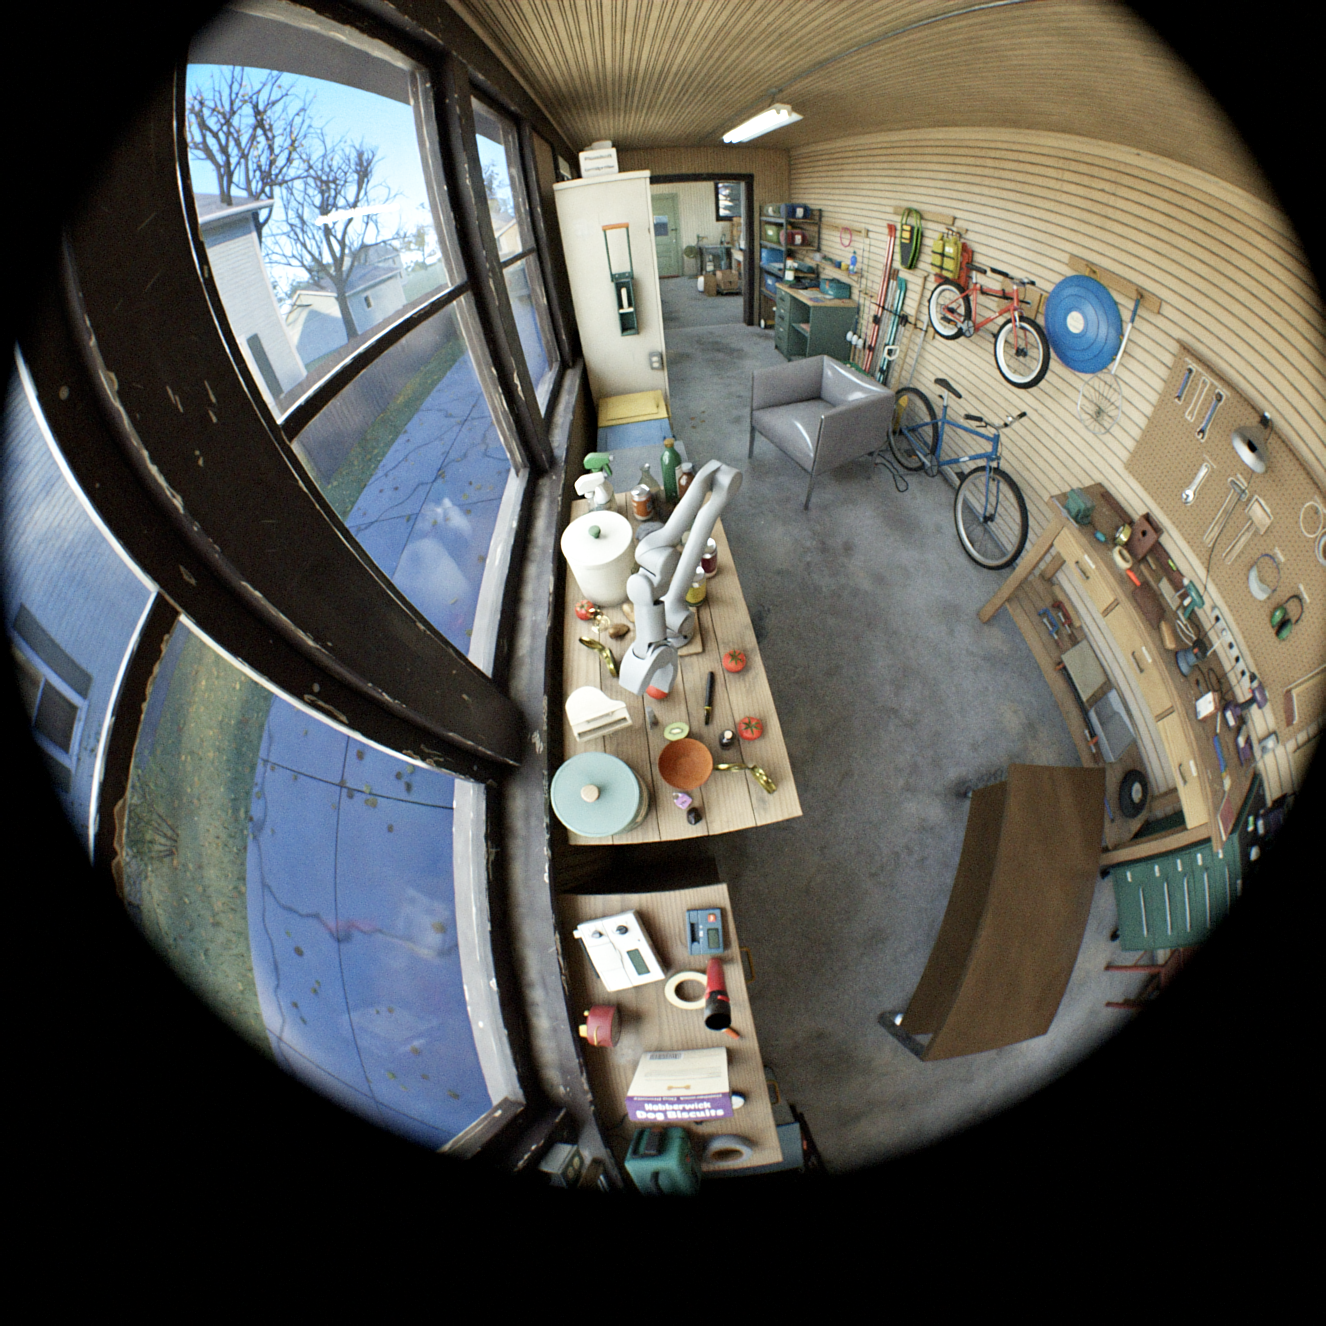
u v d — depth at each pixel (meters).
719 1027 0.190
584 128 2.050
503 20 0.417
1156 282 0.538
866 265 2.937
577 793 0.586
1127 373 0.894
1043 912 0.379
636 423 2.195
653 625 0.762
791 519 2.418
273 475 0.248
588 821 0.547
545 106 1.368
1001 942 0.375
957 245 1.685
